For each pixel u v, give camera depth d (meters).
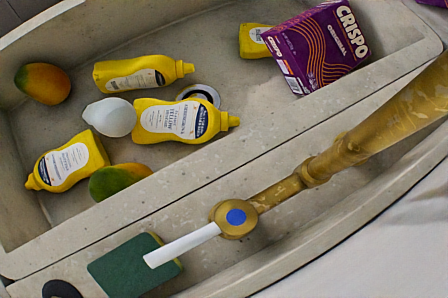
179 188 0.352
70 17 0.462
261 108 0.601
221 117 0.536
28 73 0.460
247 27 0.598
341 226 0.250
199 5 0.650
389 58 0.434
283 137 0.379
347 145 0.183
